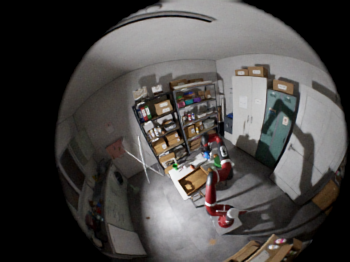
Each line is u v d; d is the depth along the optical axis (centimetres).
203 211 146.2
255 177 183.1
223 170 74.3
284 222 76.8
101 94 96.3
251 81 138.5
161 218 135.9
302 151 83.5
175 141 242.7
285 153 118.4
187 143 253.5
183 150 266.4
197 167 139.3
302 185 83.4
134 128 189.8
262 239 48.0
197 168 139.2
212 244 89.9
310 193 59.7
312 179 61.5
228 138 308.2
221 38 72.7
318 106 36.0
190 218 136.6
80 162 67.0
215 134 93.4
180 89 175.7
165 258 60.8
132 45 38.7
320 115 37.2
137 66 113.3
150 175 231.9
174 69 177.4
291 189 109.4
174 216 140.8
